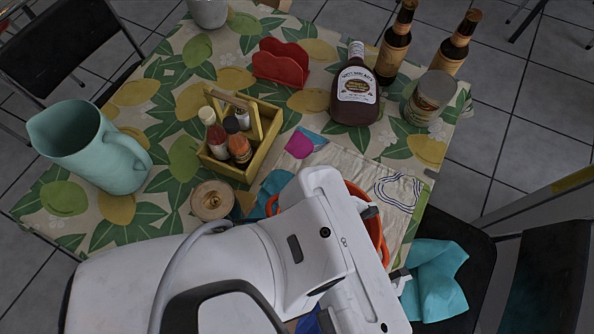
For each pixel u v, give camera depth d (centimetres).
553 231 70.6
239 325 18.2
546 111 167.3
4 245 141.0
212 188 58.5
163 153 75.1
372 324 29.3
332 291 29.9
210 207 57.1
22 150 159.3
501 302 114.8
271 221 26.7
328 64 85.3
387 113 79.2
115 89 118.1
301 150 75.2
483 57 181.6
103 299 18.4
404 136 76.7
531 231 76.9
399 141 76.1
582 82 174.6
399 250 66.2
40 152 53.1
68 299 18.2
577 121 164.9
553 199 97.4
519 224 109.3
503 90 172.6
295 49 77.5
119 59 181.7
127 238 67.3
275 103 80.5
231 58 86.2
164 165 73.9
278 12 92.8
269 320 19.1
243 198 70.7
